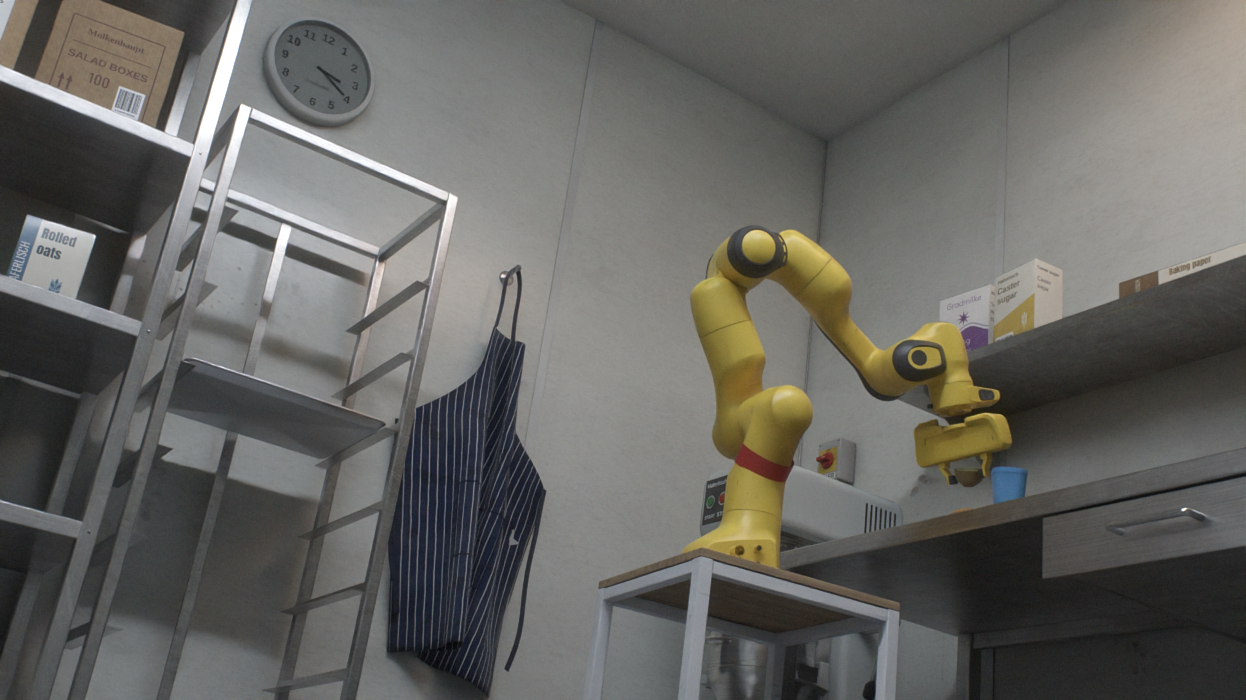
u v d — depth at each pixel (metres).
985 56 3.885
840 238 4.192
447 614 3.102
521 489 3.424
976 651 3.072
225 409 2.800
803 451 4.001
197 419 2.886
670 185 4.000
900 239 3.940
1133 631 2.743
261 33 3.369
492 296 3.548
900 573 2.710
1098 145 3.395
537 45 3.854
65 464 2.780
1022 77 3.721
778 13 3.869
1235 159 3.028
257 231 3.224
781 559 2.813
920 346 2.665
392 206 3.450
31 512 2.328
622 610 3.521
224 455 2.959
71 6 2.752
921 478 3.542
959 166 3.823
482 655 3.184
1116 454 3.038
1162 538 2.060
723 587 2.409
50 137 2.659
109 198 2.867
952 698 3.211
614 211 3.854
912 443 3.614
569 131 3.838
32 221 2.649
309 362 3.211
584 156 3.845
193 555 2.943
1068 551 2.201
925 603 2.898
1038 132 3.595
